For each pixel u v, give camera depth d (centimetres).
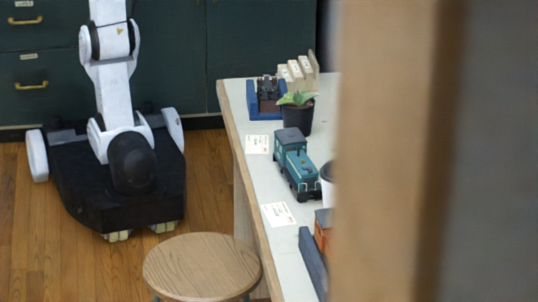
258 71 447.0
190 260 296.8
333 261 47.8
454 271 37.0
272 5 434.0
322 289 231.0
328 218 242.5
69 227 400.2
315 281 237.3
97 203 382.7
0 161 440.7
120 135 386.8
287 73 322.4
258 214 264.9
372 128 39.2
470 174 35.2
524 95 34.0
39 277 373.6
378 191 39.0
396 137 36.0
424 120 33.1
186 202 415.6
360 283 42.8
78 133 421.3
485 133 34.5
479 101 33.9
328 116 308.3
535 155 35.2
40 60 430.8
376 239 39.7
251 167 283.9
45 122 444.1
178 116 434.0
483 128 34.4
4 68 430.1
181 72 442.1
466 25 31.7
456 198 35.5
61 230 398.5
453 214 35.8
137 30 389.6
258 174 281.0
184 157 410.5
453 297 37.5
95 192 388.9
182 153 436.9
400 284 36.7
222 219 405.8
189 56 439.3
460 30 31.7
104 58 387.7
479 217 36.0
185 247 302.0
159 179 393.0
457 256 36.7
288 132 278.9
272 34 440.0
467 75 33.4
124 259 383.4
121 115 398.6
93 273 376.0
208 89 447.9
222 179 430.1
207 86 447.2
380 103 37.8
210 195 420.0
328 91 321.6
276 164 285.3
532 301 38.2
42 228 399.4
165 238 394.8
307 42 444.3
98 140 390.5
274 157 284.3
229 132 302.2
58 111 442.6
